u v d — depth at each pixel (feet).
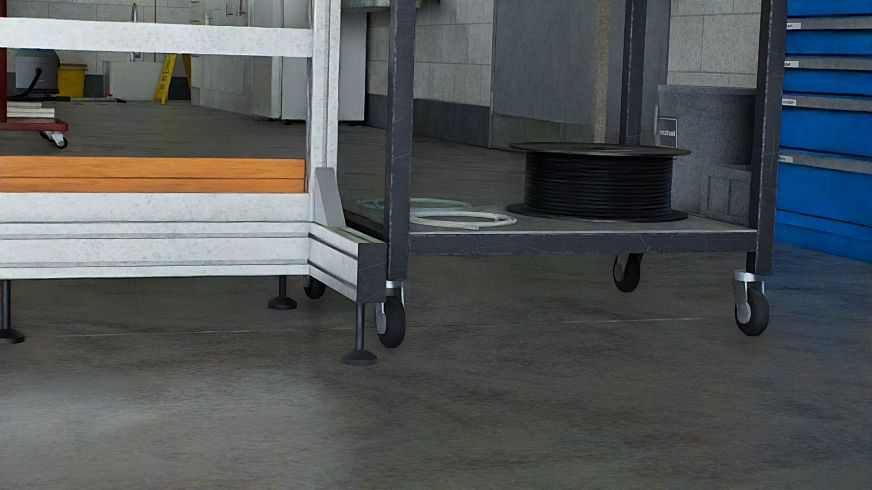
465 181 17.194
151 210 7.091
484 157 21.662
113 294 8.416
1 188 6.925
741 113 14.067
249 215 7.245
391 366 6.689
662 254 11.037
